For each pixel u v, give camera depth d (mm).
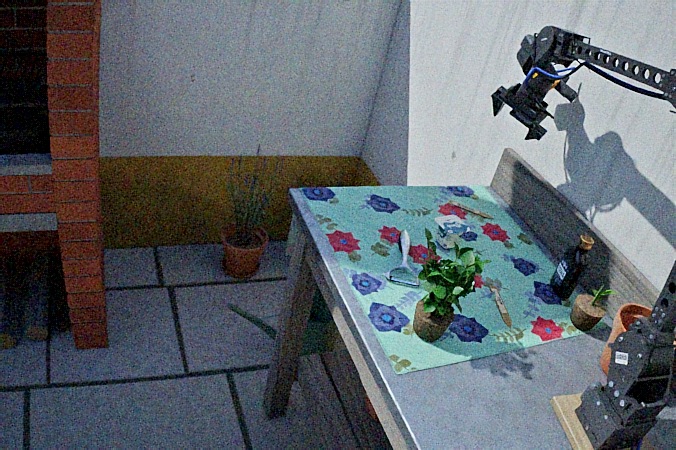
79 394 1521
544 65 1061
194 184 2067
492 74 1468
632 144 1050
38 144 1296
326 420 1413
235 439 1537
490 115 1488
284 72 1924
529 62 1088
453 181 1669
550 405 849
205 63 1799
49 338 1665
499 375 887
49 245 1903
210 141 1986
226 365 1761
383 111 2070
